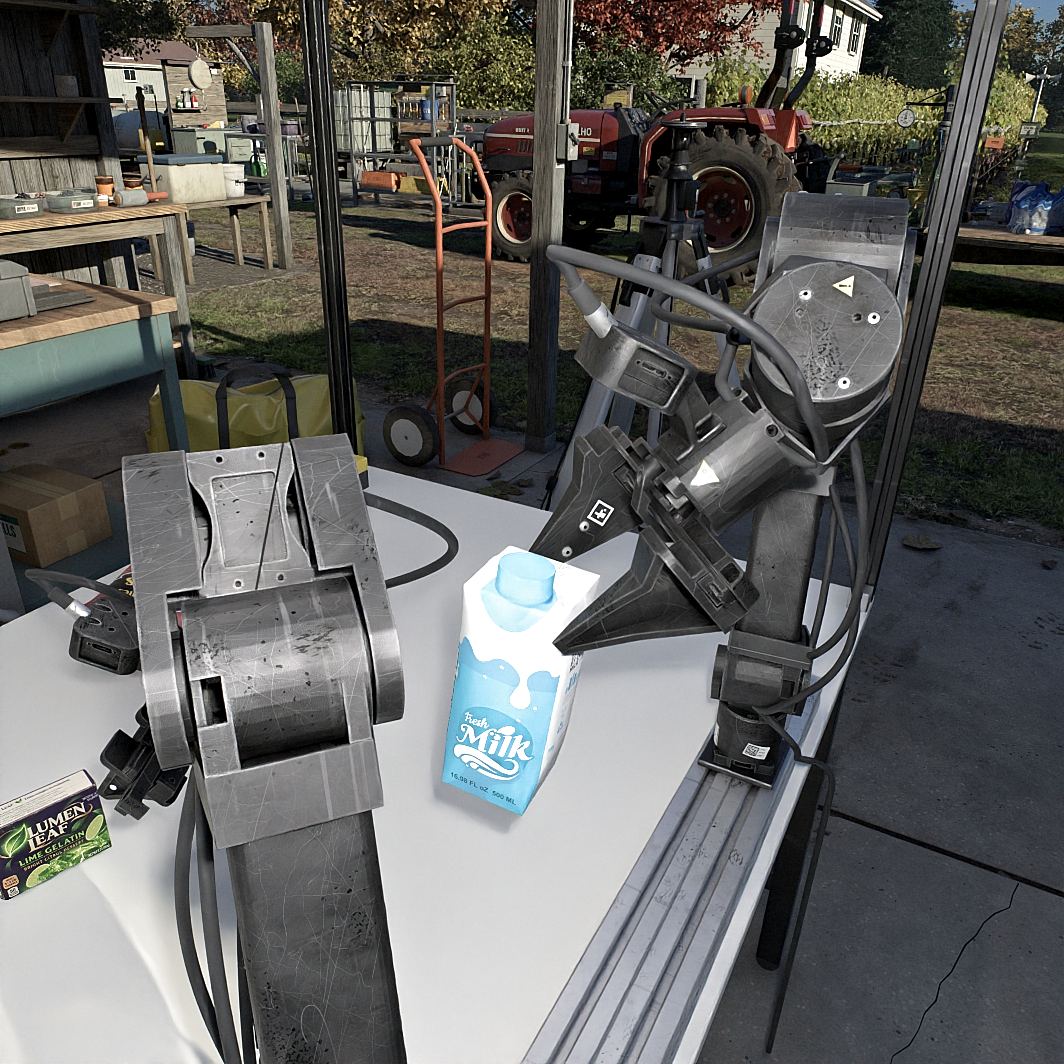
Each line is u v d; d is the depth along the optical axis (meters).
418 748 0.874
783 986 0.918
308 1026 0.311
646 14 25.003
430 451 3.382
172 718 0.284
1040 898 1.627
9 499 1.991
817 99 14.220
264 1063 0.310
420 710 0.929
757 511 0.707
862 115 18.107
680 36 23.441
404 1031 0.607
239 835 0.292
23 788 0.808
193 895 0.705
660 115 7.498
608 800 0.816
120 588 0.957
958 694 2.199
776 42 6.412
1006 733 2.064
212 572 0.331
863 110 17.416
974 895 1.631
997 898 1.625
